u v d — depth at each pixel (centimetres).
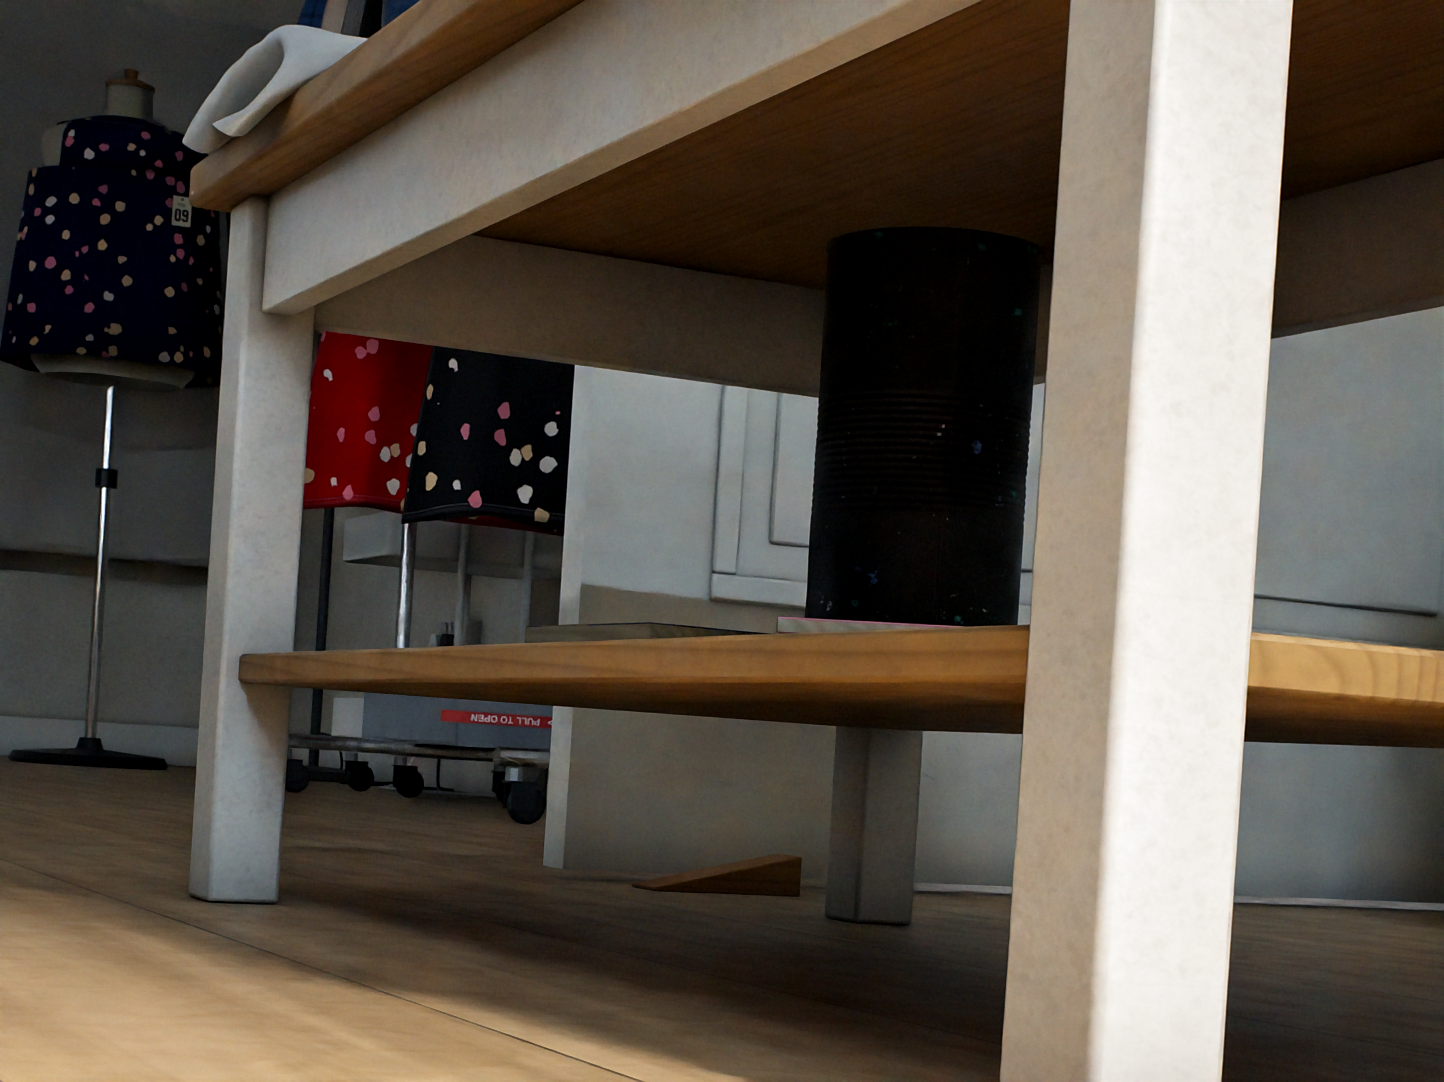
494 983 99.4
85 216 504.6
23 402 549.9
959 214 128.9
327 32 121.6
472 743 335.4
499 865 198.0
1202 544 61.4
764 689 87.3
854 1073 77.5
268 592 135.8
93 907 126.3
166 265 509.6
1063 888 62.1
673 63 88.2
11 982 88.4
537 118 99.8
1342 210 117.3
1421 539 219.4
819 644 76.2
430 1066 72.8
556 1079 71.7
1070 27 63.9
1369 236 115.5
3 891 133.6
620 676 89.5
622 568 183.9
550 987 99.2
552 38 98.8
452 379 316.0
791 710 118.3
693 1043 82.9
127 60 556.8
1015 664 66.3
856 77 104.6
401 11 323.0
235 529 134.9
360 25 345.0
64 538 554.8
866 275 110.2
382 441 363.1
